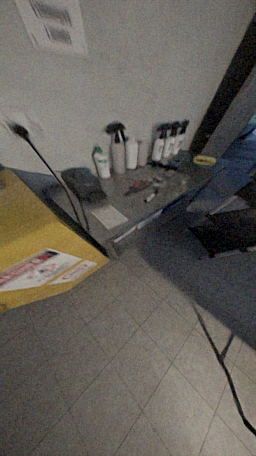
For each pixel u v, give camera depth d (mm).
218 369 719
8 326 834
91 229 436
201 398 650
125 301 946
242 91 710
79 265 639
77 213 492
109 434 577
